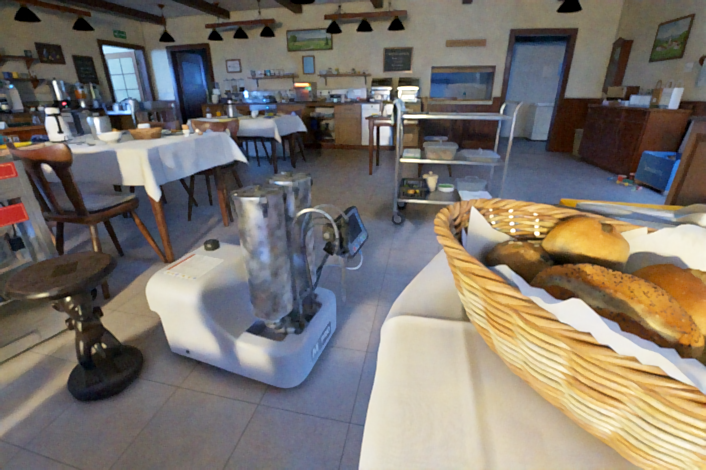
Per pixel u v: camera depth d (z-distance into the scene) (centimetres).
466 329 34.5
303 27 622.7
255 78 673.1
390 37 598.3
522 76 771.3
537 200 323.1
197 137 209.7
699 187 196.8
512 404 26.0
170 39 593.7
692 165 203.3
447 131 641.6
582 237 28.8
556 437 23.3
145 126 224.6
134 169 171.3
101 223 271.8
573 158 546.5
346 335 141.9
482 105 609.4
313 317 124.7
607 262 27.6
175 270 124.0
